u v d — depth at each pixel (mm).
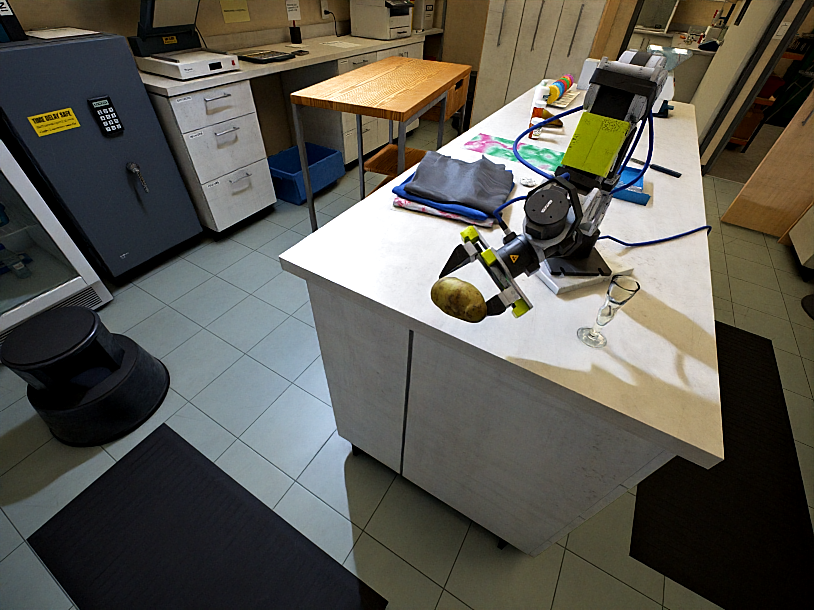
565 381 547
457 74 1801
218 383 1556
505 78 3239
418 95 1464
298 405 1497
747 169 3709
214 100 1882
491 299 539
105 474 1254
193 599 1015
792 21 2640
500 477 858
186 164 1953
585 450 634
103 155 1627
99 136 1586
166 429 1388
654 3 5302
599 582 1096
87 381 1396
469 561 1124
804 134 2279
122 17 1870
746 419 1522
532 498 838
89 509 1166
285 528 1163
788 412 1568
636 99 471
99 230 1731
